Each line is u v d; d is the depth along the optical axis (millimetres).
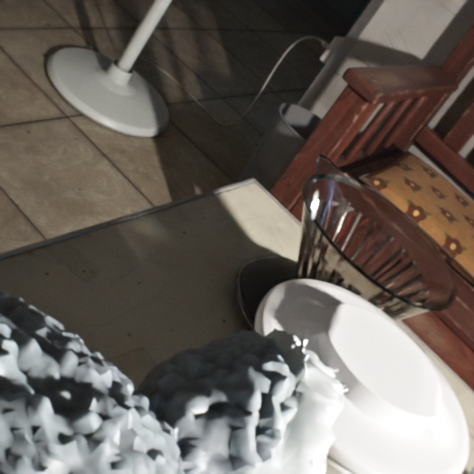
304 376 159
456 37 2188
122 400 128
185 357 160
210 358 160
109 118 2193
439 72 2076
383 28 2287
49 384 123
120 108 2248
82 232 484
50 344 131
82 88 2217
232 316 507
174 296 489
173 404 146
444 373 604
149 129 2277
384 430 335
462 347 1617
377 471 315
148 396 151
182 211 567
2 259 426
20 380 119
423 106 2186
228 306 513
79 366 129
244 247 578
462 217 1904
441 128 2260
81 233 483
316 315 362
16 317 138
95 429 119
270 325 349
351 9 4392
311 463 154
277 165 2230
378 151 2128
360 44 2331
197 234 556
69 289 439
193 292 503
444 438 354
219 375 153
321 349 349
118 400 128
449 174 2274
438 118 2259
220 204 605
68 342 133
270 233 615
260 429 149
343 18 4487
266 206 644
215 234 569
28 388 119
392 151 2230
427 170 2023
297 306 368
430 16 2212
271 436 148
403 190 1832
